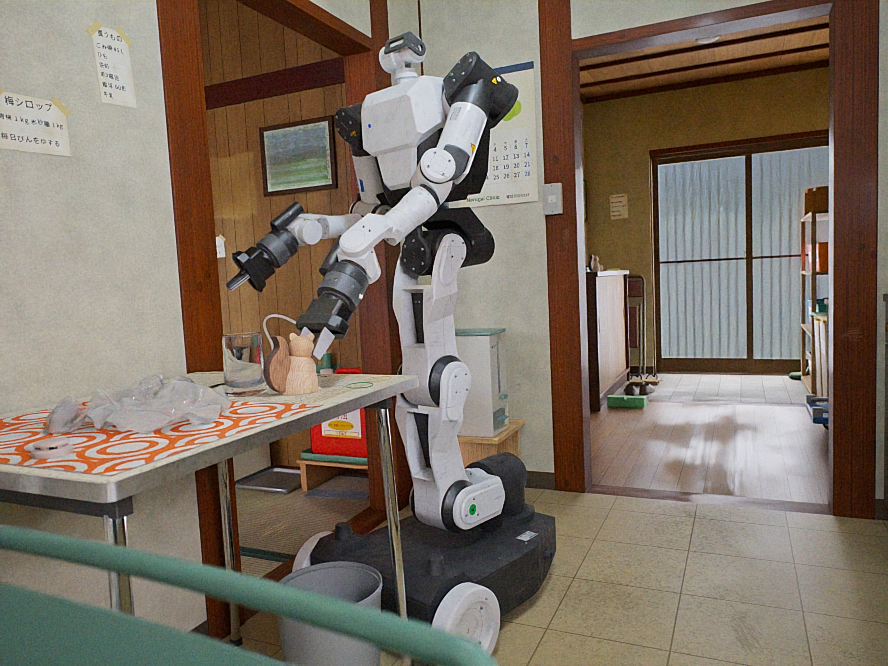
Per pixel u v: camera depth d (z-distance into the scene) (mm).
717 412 4045
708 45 4445
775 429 3567
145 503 1493
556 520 2409
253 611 1842
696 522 2327
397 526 1424
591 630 1661
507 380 2786
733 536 2192
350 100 2490
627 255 5672
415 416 1795
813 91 4992
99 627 312
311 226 1769
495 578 1646
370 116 1681
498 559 1708
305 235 1763
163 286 1545
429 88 1578
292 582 1452
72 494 747
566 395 2679
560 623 1701
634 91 5491
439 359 1723
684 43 4403
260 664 266
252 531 2446
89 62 1374
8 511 1215
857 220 2207
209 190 1671
